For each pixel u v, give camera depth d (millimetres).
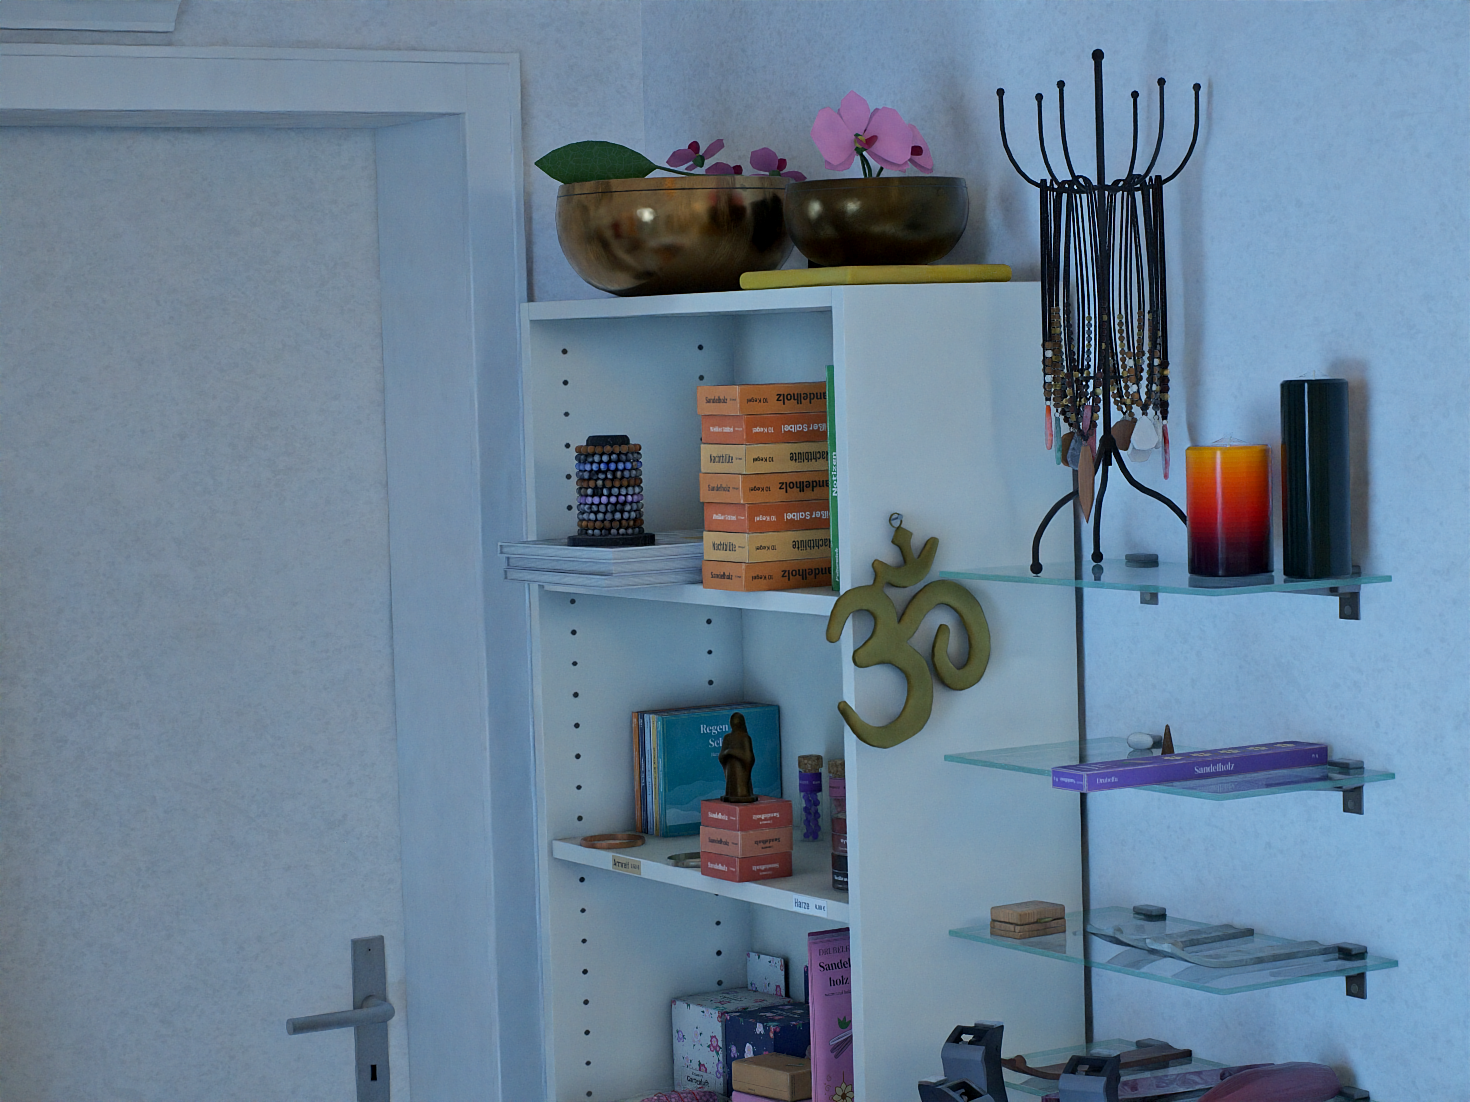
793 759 3582
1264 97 2928
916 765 3078
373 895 3888
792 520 3175
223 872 3790
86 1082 3713
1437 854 2802
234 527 3782
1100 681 3167
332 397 3839
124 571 3715
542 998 3750
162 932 3754
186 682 3758
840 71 3468
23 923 3668
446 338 3733
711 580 3200
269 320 3795
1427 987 2821
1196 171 3009
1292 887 2957
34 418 3655
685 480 3609
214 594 3772
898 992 3077
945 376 3080
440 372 3749
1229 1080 2821
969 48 3281
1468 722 2763
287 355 3808
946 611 3090
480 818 3731
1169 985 3107
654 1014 3612
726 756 3247
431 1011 3859
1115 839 3162
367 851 3882
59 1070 3696
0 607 3642
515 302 3706
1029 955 3154
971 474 3099
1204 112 2995
